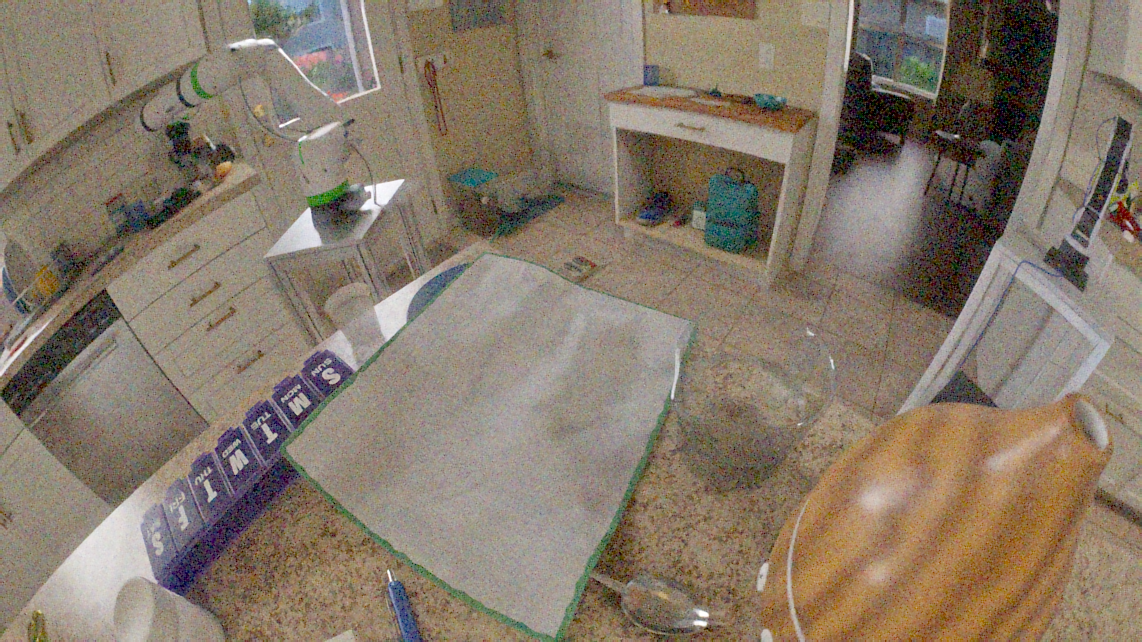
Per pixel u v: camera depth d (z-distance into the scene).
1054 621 0.077
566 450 0.240
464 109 2.135
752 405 0.257
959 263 1.856
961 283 1.708
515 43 2.180
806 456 0.221
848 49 1.226
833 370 1.382
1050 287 0.492
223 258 0.965
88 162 0.707
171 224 0.781
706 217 1.818
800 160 1.476
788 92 1.443
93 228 0.811
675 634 0.149
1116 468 0.486
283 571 0.174
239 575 0.166
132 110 0.800
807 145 1.517
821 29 1.186
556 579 0.174
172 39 0.688
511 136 2.490
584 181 2.705
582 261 1.979
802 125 1.275
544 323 0.315
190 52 0.764
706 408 0.259
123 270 0.680
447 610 0.168
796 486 0.207
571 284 0.366
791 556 0.132
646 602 0.168
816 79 1.327
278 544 0.188
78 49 0.398
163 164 1.008
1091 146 0.576
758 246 1.829
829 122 1.383
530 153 2.680
